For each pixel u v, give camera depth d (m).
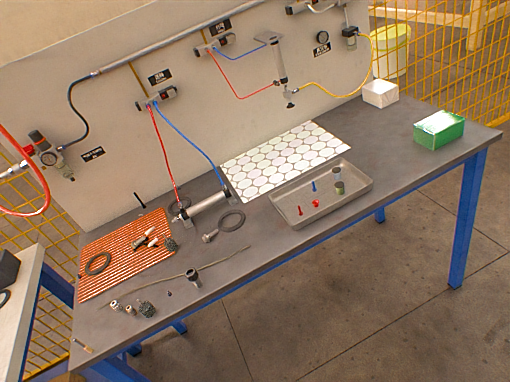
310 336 1.465
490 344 1.235
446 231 1.644
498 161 1.874
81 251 1.096
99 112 0.976
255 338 1.537
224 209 1.031
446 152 0.917
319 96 1.232
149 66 0.961
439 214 1.732
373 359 1.318
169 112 1.055
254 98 1.139
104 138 1.021
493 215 1.630
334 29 1.114
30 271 1.104
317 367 1.361
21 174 1.096
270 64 1.096
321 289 1.621
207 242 0.944
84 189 1.083
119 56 0.919
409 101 1.160
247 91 1.116
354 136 1.106
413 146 0.978
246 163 1.183
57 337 1.911
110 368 0.847
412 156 0.947
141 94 0.994
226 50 1.019
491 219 1.617
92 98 0.949
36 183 3.669
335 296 1.571
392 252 1.651
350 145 1.076
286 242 0.854
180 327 1.637
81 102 0.944
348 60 1.197
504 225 1.573
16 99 0.882
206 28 0.965
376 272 1.597
